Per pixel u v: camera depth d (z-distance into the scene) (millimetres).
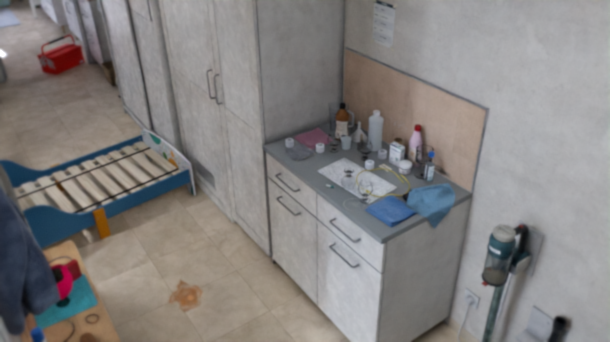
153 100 4290
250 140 2904
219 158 3415
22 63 6311
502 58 2018
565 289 2117
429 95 2387
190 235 3511
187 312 2935
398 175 2491
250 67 2611
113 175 3825
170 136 4209
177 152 3844
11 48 6778
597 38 1697
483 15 2028
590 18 1696
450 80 2272
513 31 1942
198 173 3899
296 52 2655
